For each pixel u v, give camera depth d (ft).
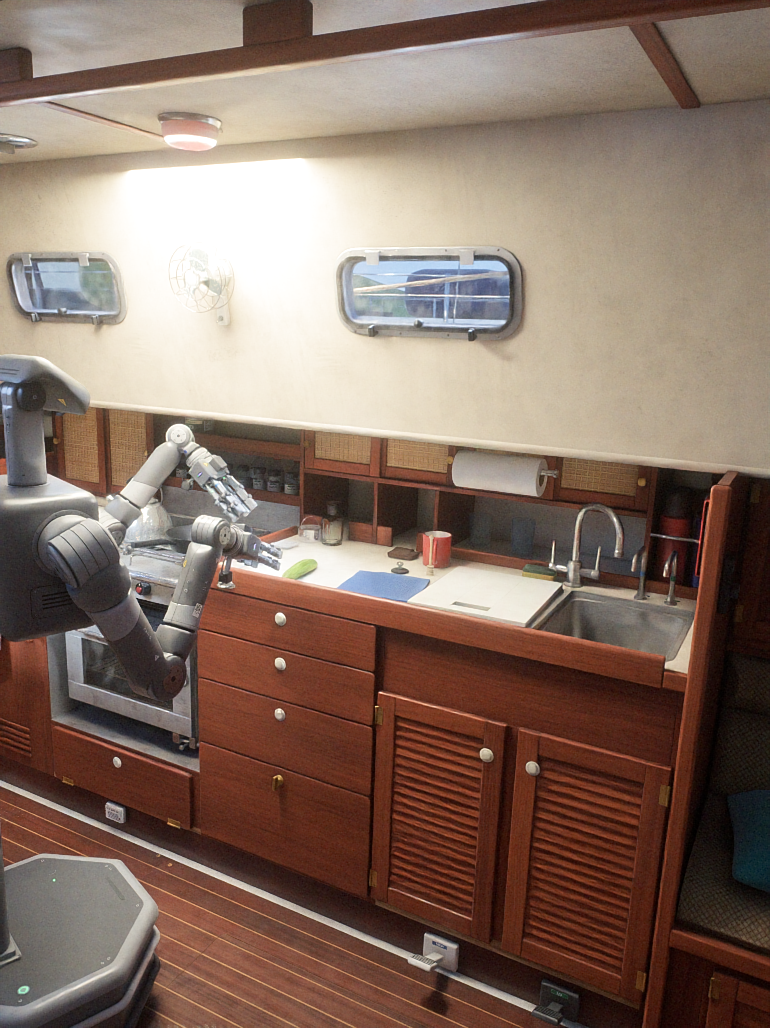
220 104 5.206
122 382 7.911
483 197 5.624
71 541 4.622
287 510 8.695
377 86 4.689
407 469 7.848
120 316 7.576
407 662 6.293
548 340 5.785
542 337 5.798
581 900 5.921
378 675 6.442
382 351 6.444
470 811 6.228
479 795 6.163
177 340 7.388
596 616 6.792
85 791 8.441
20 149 6.880
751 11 3.419
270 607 6.756
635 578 6.974
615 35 3.751
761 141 4.752
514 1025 6.145
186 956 6.695
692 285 5.213
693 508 7.522
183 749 7.718
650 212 5.168
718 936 5.590
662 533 6.918
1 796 8.810
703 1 2.752
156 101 5.189
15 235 7.846
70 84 4.086
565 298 5.619
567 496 7.155
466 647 6.027
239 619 6.939
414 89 4.722
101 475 9.741
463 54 4.087
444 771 6.276
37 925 5.801
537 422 6.056
